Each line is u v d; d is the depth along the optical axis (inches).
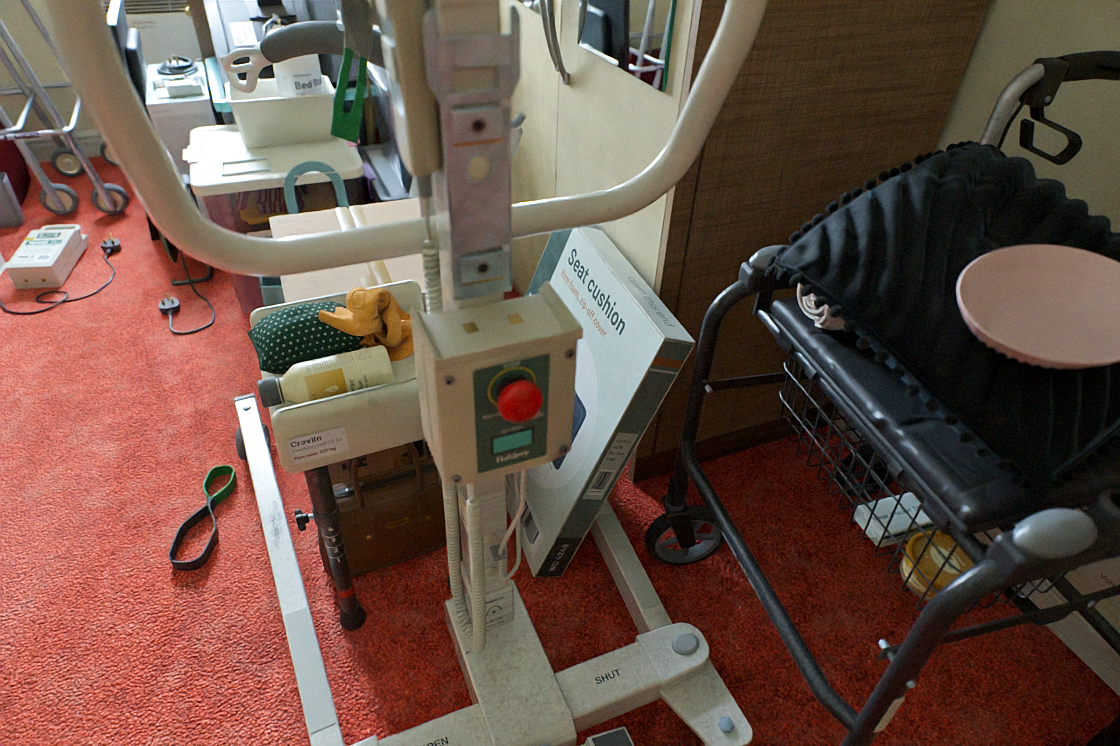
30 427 61.90
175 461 59.46
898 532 35.02
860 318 29.24
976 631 29.96
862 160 48.15
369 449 39.28
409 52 21.71
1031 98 36.10
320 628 48.16
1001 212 31.56
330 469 54.89
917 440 29.03
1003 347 24.70
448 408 25.85
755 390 58.73
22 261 77.43
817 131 45.13
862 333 29.74
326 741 38.16
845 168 47.97
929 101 47.38
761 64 40.63
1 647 46.25
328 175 69.39
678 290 48.83
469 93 22.38
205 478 56.81
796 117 43.83
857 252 29.55
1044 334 26.80
